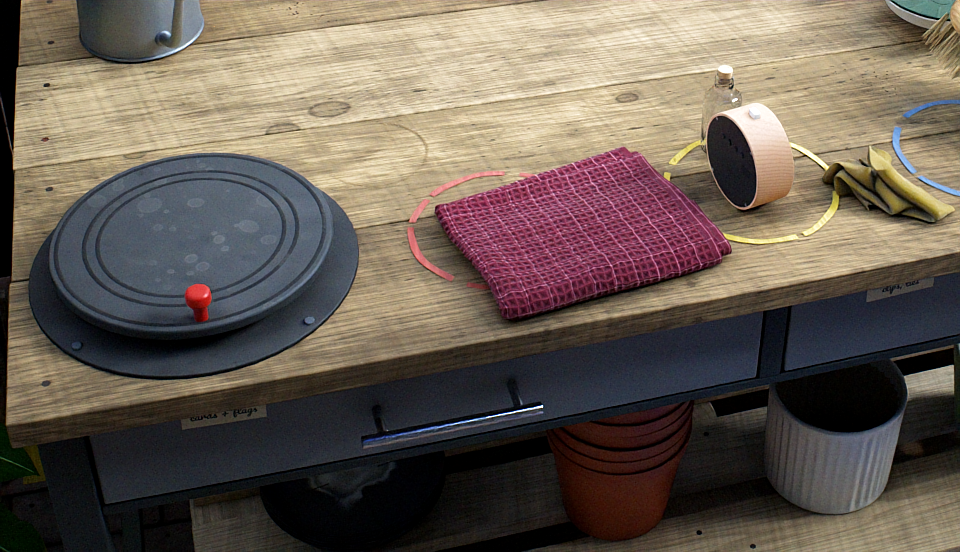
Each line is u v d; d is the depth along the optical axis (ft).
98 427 4.256
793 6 6.253
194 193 4.868
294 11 6.035
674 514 6.207
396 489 6.046
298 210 4.826
